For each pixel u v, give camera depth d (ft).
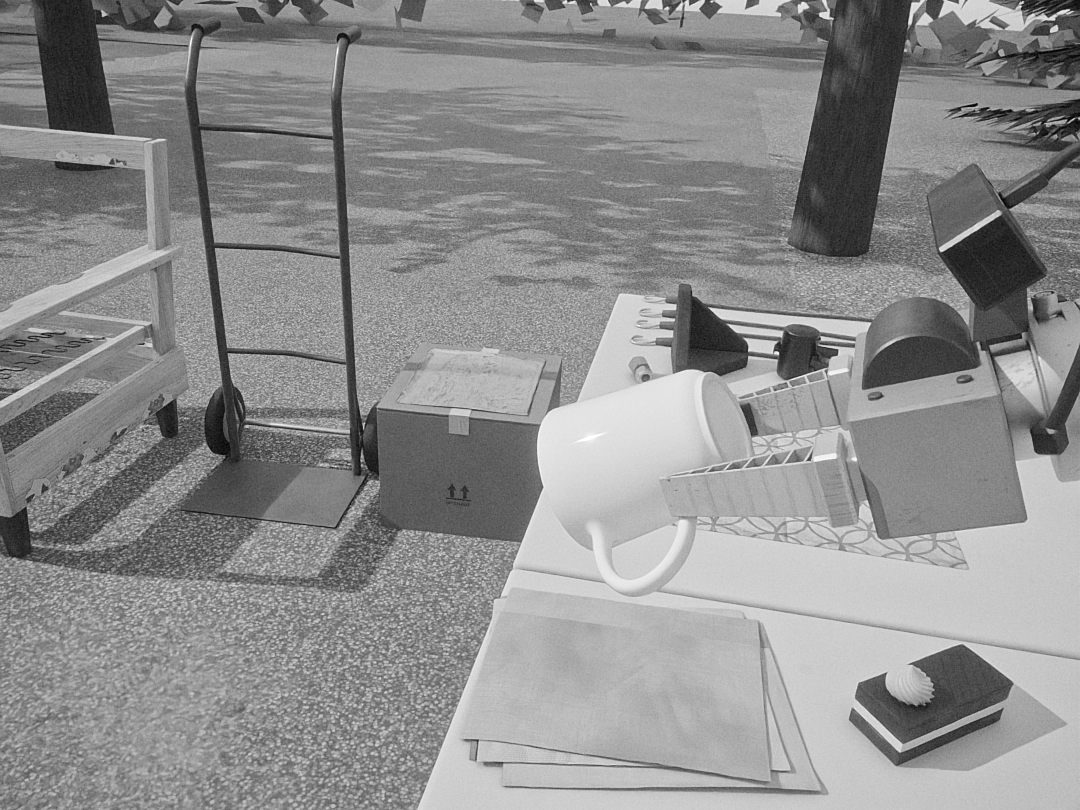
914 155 26.230
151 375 7.797
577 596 2.757
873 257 15.680
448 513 7.152
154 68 36.678
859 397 1.240
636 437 1.418
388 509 7.209
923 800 2.132
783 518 3.237
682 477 1.349
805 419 1.544
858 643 2.637
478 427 6.774
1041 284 14.687
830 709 2.388
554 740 2.202
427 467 6.988
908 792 2.151
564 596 2.754
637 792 2.110
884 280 14.434
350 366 7.473
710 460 1.382
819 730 2.317
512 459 6.858
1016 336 4.658
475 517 7.135
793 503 1.263
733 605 2.772
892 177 22.811
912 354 1.217
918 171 23.808
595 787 2.107
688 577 2.890
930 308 1.307
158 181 7.672
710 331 4.493
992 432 1.126
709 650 2.534
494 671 2.418
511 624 2.598
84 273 7.105
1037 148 28.821
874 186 15.320
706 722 2.285
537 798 2.080
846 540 3.128
